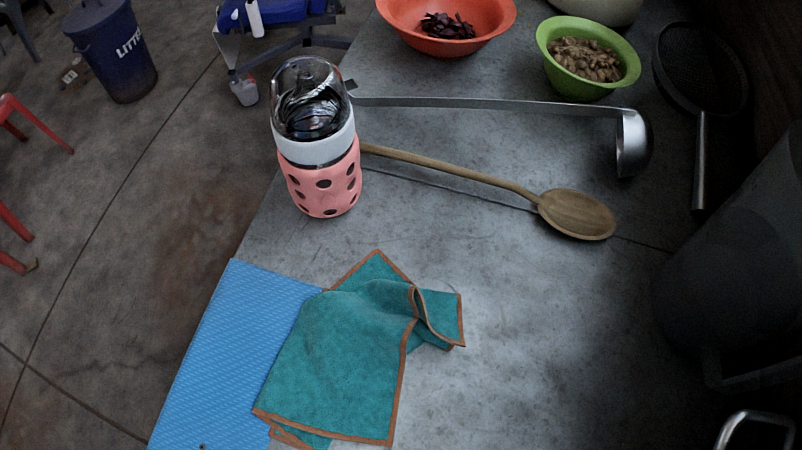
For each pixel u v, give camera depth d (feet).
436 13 1.638
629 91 1.590
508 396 1.031
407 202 1.309
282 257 1.216
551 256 1.223
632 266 1.206
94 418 3.401
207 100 5.394
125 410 3.469
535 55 1.672
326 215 1.231
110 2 4.318
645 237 1.256
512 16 1.496
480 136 1.442
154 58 5.912
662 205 1.317
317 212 1.208
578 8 1.734
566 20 1.508
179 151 4.965
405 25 1.672
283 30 6.131
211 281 4.142
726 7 1.577
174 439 0.951
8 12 5.174
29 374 3.543
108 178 4.778
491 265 1.209
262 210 1.292
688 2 2.035
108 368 3.655
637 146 1.179
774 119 1.185
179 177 4.770
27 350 3.670
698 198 1.255
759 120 1.286
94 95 5.558
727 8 1.567
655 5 1.976
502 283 1.182
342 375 1.008
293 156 1.006
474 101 1.344
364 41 1.694
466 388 1.042
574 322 1.124
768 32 1.222
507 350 1.090
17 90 5.794
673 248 1.237
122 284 4.098
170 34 6.214
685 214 1.301
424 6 1.720
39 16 7.072
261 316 1.127
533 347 1.092
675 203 1.322
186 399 1.003
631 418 0.989
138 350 3.764
